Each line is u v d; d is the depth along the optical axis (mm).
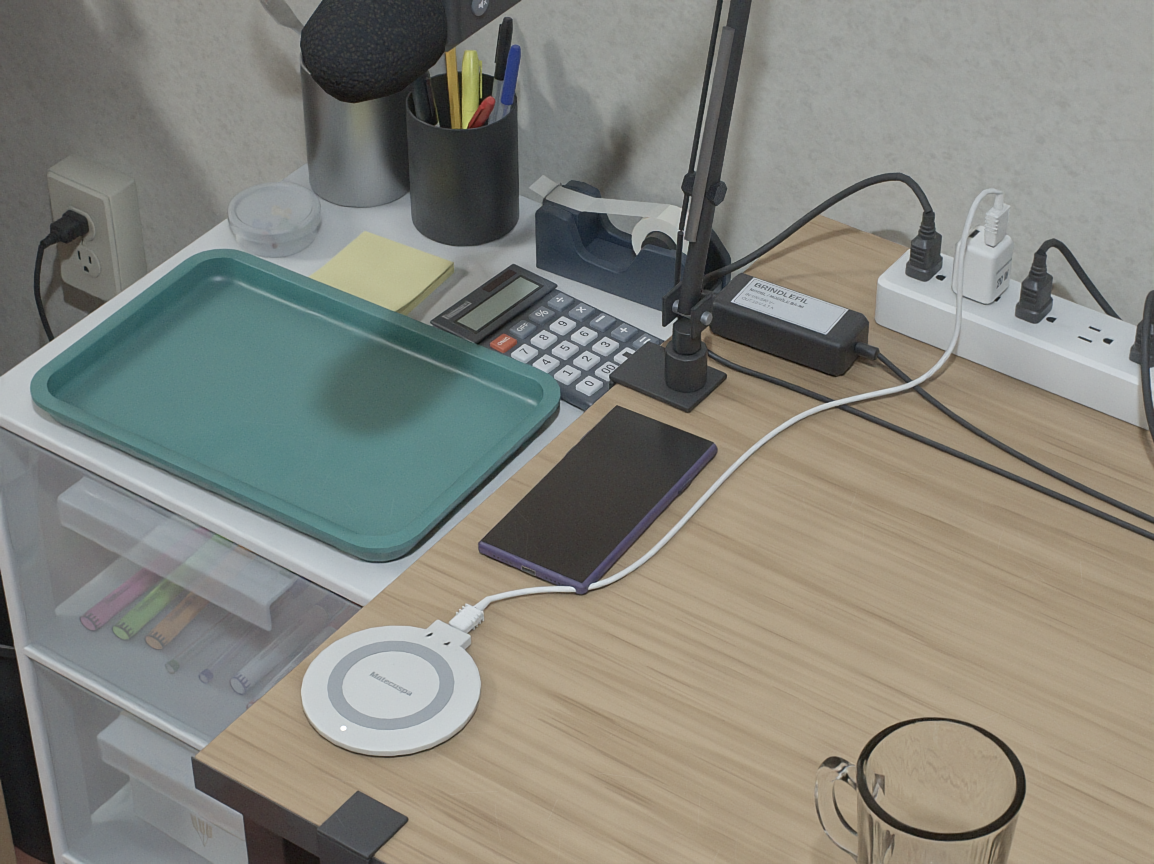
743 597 1496
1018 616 1482
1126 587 1500
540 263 1878
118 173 2256
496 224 1900
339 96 1225
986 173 1712
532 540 1520
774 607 1489
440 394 1766
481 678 1446
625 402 1634
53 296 2415
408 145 1885
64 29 2200
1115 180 1655
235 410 1754
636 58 1839
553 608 1490
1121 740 1407
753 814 1368
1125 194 1656
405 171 1943
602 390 1756
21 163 2336
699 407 1630
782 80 1772
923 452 1595
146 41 2145
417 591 1501
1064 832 1357
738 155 1830
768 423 1617
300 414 1751
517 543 1518
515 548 1515
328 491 1689
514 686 1441
